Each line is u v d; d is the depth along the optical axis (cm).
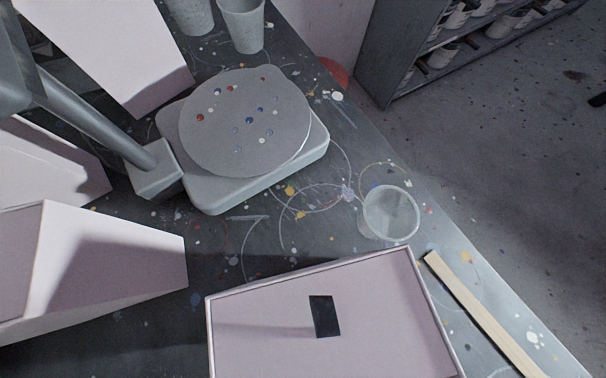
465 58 163.8
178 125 39.4
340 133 46.3
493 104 164.8
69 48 32.6
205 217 39.2
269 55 54.4
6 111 11.5
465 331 33.6
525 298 117.3
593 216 134.5
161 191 36.2
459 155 148.3
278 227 38.8
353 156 44.3
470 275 36.5
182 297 34.5
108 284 20.2
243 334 14.1
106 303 20.7
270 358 13.7
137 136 45.1
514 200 137.1
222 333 14.1
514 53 184.3
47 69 50.4
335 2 113.4
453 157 147.6
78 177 34.7
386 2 120.1
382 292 15.2
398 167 43.6
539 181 142.2
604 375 107.3
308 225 39.1
